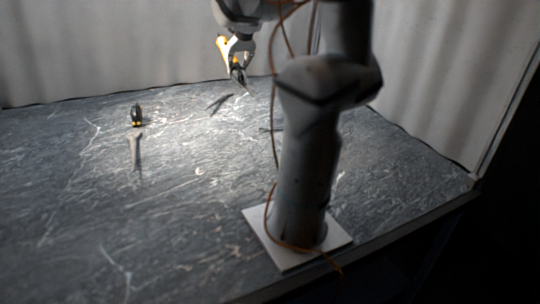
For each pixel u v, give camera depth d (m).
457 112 1.117
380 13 1.350
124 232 0.748
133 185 0.893
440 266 1.805
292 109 0.596
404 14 1.233
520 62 0.906
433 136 1.238
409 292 1.402
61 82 1.264
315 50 1.755
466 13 1.018
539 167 1.702
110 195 0.848
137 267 0.671
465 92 1.074
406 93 1.314
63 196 0.823
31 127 1.094
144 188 0.888
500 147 0.981
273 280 0.682
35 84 1.211
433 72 1.169
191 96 1.426
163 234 0.758
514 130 1.791
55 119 1.157
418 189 1.004
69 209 0.786
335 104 0.569
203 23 1.438
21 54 1.142
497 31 0.941
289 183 0.684
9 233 0.698
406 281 1.429
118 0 1.216
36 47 1.141
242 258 0.724
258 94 1.510
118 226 0.761
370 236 0.816
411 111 1.308
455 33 1.067
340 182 0.999
